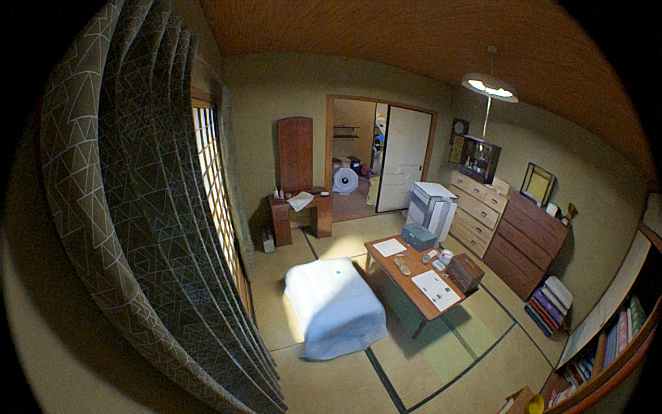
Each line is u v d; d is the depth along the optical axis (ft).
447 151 10.626
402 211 12.338
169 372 0.655
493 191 7.359
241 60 5.003
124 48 0.172
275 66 5.639
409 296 5.417
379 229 10.558
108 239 0.348
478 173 8.026
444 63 4.770
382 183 10.843
